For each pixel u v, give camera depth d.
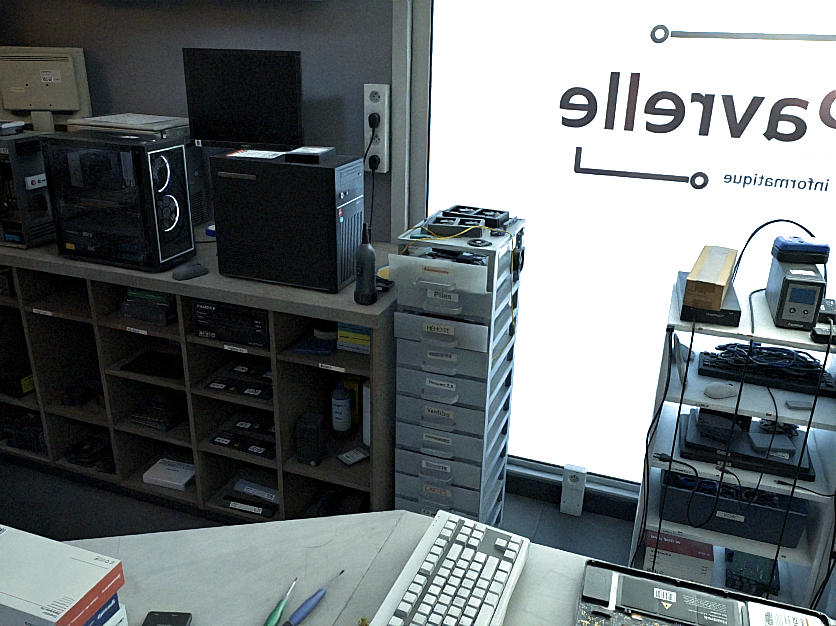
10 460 2.939
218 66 2.422
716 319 1.941
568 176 2.374
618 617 1.042
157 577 1.117
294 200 2.076
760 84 2.090
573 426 2.676
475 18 2.309
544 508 2.738
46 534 2.547
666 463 2.111
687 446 2.146
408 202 2.589
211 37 2.623
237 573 1.128
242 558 1.160
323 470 2.359
